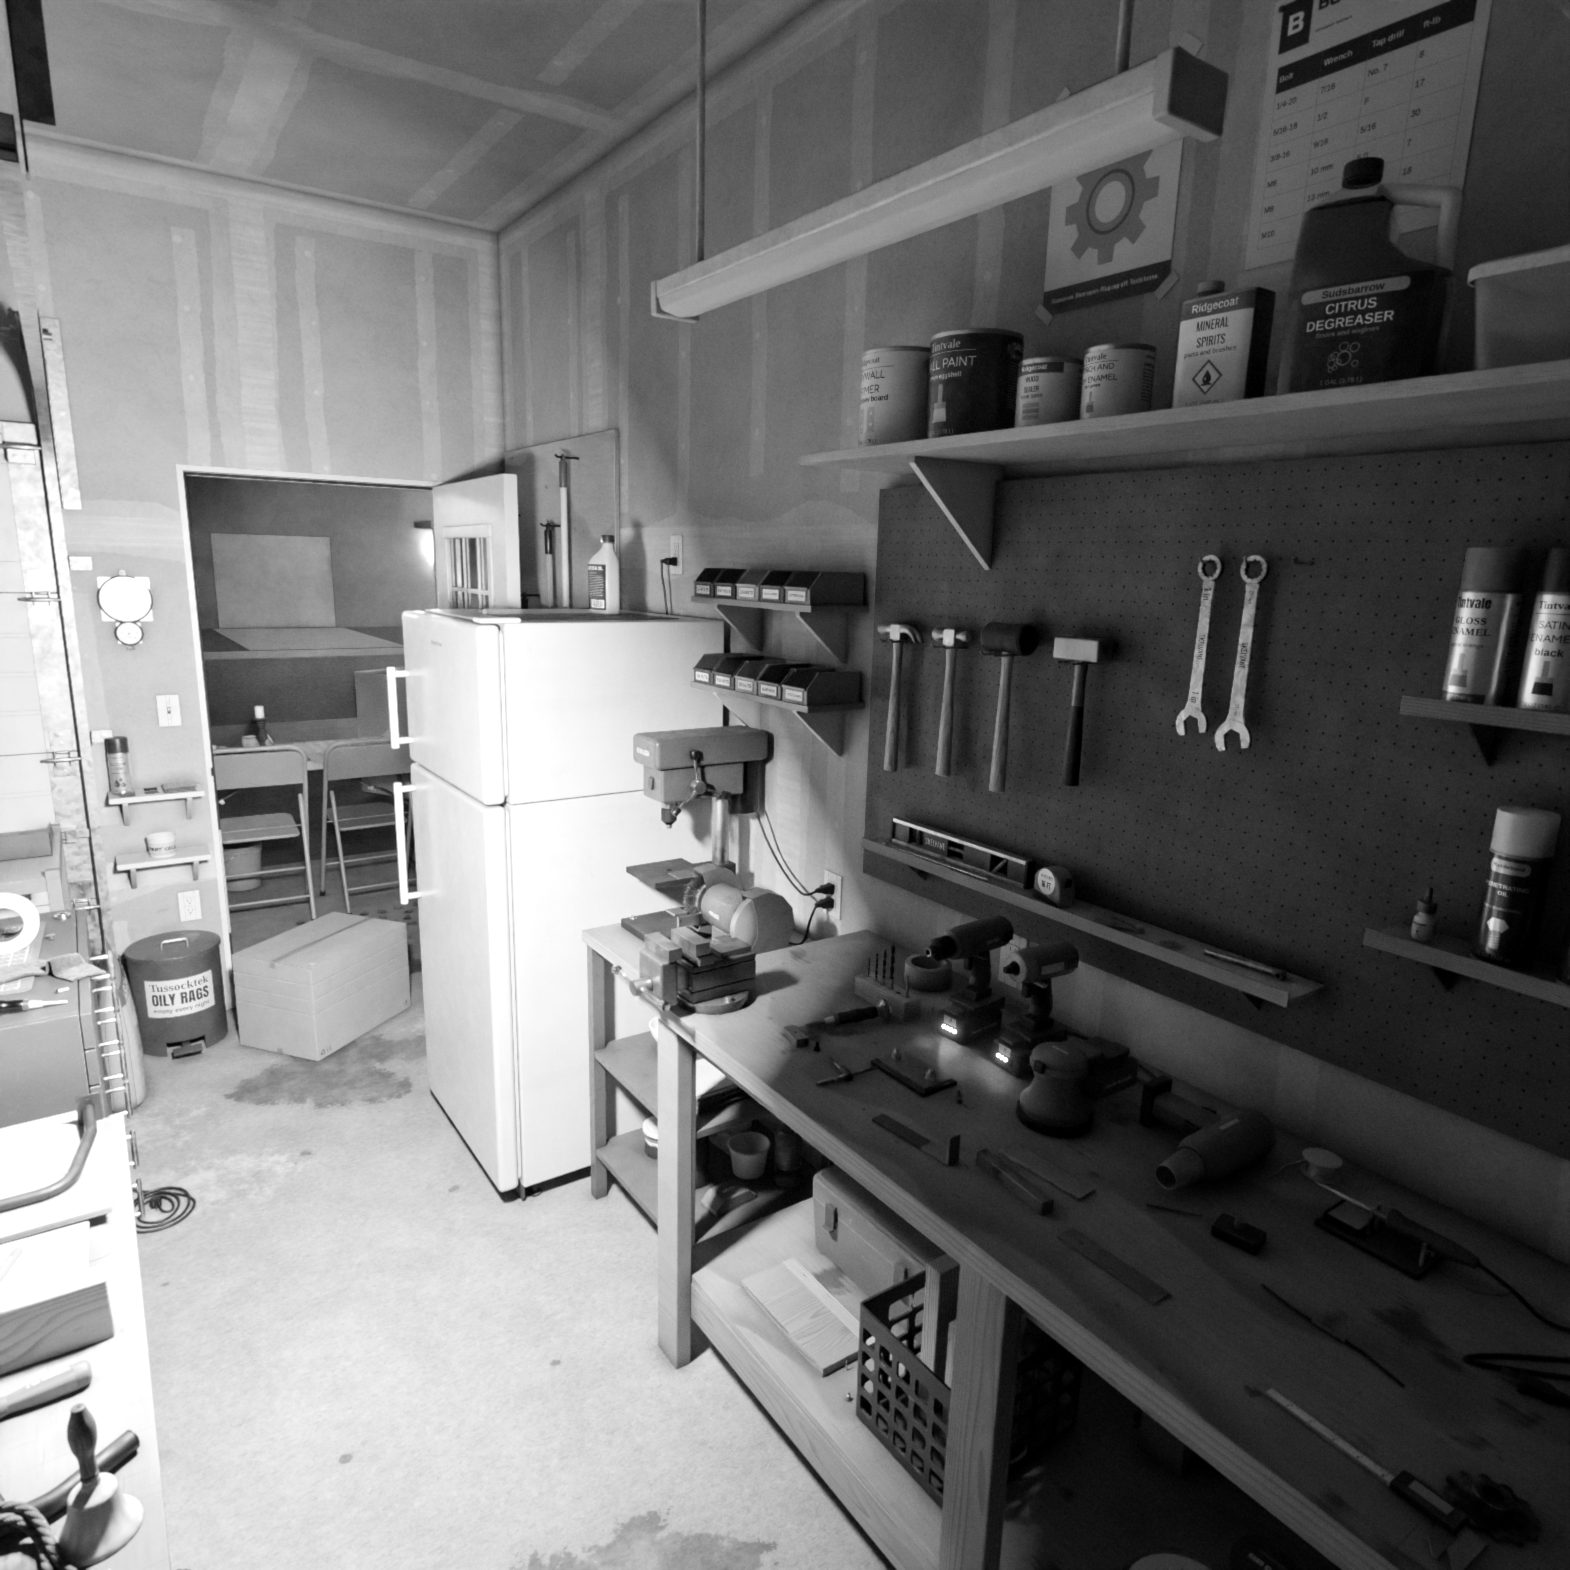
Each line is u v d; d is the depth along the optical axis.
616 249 3.224
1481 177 1.298
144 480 3.526
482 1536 1.882
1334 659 1.491
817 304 2.425
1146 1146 1.591
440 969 3.058
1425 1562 0.928
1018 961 1.775
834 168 2.324
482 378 4.100
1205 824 1.693
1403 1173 1.507
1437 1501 0.975
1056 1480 1.771
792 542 2.607
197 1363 2.264
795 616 2.630
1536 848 1.241
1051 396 1.672
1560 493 1.246
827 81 2.313
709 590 2.648
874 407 1.965
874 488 2.324
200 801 3.816
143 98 2.902
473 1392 2.206
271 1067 3.572
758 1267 2.287
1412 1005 1.451
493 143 3.151
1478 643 1.262
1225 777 1.654
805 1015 2.023
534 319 3.811
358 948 3.767
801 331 2.486
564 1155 2.881
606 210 3.252
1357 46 1.400
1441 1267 1.328
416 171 3.398
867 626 2.395
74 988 2.009
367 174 3.437
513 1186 2.806
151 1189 2.874
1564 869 1.283
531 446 3.961
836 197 2.329
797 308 2.490
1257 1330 1.208
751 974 2.081
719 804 2.743
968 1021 1.911
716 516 2.897
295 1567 1.815
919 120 2.091
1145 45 1.661
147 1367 1.300
